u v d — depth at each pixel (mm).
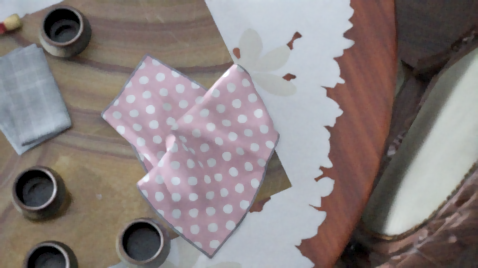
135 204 1564
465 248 1342
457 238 1339
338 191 1573
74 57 1620
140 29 1632
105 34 1630
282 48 1628
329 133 1594
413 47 2456
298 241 1553
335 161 1585
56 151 1583
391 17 1644
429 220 1442
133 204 1564
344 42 1631
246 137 1567
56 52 1584
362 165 1583
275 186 1572
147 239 1544
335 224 1561
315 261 1547
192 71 1616
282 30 1635
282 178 1575
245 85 1592
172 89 1606
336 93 1611
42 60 1611
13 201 1522
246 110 1587
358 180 1578
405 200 1536
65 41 1619
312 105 1605
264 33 1634
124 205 1563
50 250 1536
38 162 1579
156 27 1633
